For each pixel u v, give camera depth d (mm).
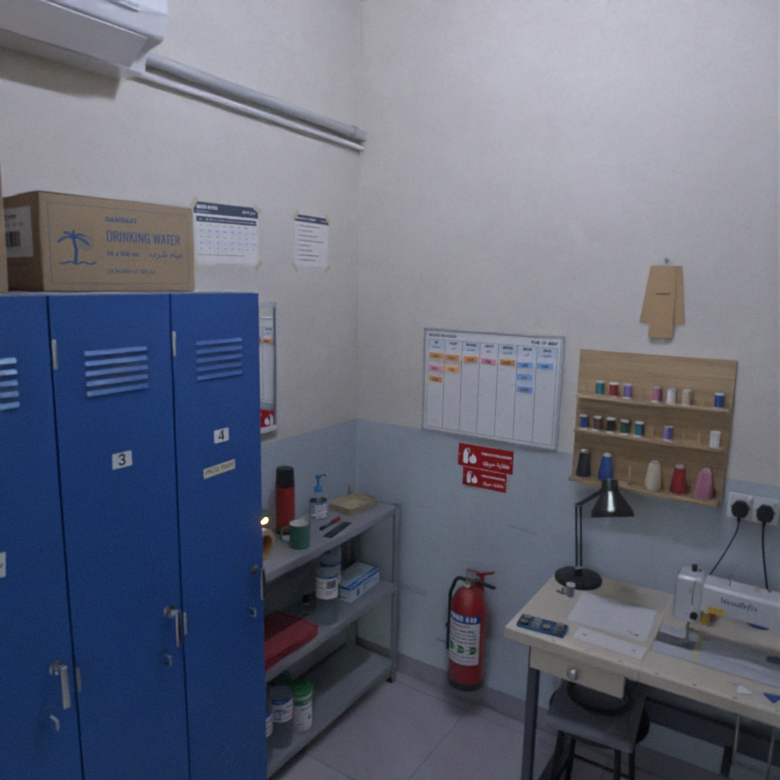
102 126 1818
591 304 2347
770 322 2040
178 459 1616
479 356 2608
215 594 1770
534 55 2343
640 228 2220
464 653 2645
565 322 2408
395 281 2797
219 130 2166
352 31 2688
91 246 1457
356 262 2883
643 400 2248
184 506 1648
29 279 1416
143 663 1590
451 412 2713
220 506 1752
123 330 1449
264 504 2549
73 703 1438
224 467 1748
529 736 2124
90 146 1795
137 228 1541
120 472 1481
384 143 2739
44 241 1374
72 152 1754
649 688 2406
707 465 2185
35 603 1341
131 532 1522
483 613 2635
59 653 1398
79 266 1440
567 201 2346
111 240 1493
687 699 2333
